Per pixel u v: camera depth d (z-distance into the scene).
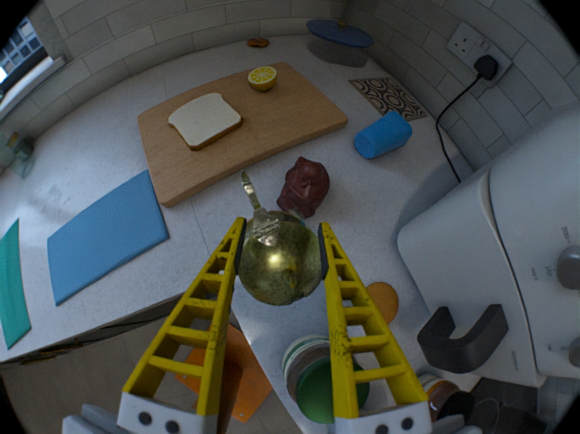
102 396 0.737
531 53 0.126
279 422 0.870
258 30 0.457
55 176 0.279
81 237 0.250
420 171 0.360
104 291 0.233
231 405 0.578
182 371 0.050
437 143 0.400
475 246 0.151
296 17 0.450
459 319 0.194
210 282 0.081
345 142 0.359
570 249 0.057
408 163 0.362
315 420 0.130
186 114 0.309
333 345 0.071
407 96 0.444
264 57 0.439
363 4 0.392
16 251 0.209
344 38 0.357
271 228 0.106
